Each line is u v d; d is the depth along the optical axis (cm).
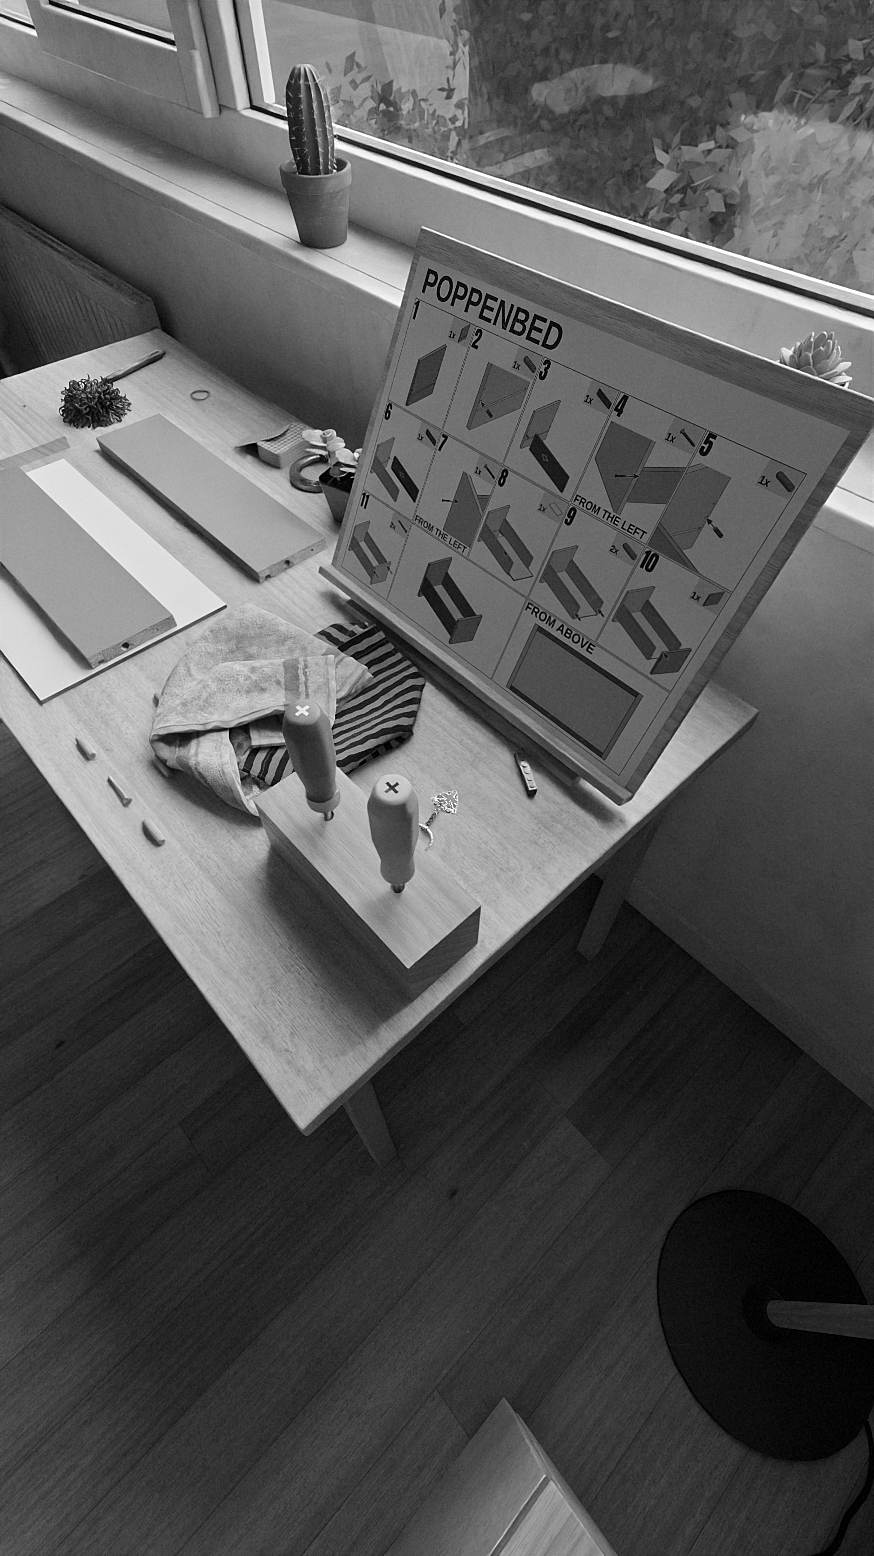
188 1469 83.9
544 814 63.0
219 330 123.3
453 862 60.1
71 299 147.5
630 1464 83.8
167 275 126.2
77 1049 111.6
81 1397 87.6
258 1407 86.8
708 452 51.3
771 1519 81.3
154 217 118.9
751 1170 101.1
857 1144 103.0
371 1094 68.6
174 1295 93.2
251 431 102.1
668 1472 83.4
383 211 94.3
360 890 50.9
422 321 65.1
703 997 115.6
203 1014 114.6
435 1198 99.2
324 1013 52.7
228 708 66.0
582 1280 93.8
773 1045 111.1
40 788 141.4
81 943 122.0
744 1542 80.3
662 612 56.0
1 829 135.8
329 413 112.1
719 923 110.1
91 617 75.7
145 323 130.5
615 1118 105.1
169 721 64.8
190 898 58.4
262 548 83.4
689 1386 87.1
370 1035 51.7
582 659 61.6
